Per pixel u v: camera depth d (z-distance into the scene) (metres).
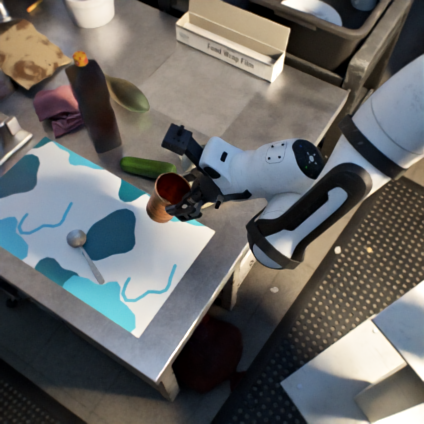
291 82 1.348
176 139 0.792
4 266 1.024
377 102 0.590
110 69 1.358
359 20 1.479
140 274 1.020
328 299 1.843
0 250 1.044
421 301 0.987
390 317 0.967
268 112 1.284
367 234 2.010
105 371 1.687
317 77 1.383
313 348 1.739
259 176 0.757
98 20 1.432
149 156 1.193
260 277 1.895
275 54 1.339
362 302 1.840
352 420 1.601
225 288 1.647
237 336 1.605
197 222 1.093
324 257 1.947
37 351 1.718
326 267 1.915
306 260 1.940
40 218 1.088
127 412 1.616
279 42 1.304
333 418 1.603
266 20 1.282
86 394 1.644
